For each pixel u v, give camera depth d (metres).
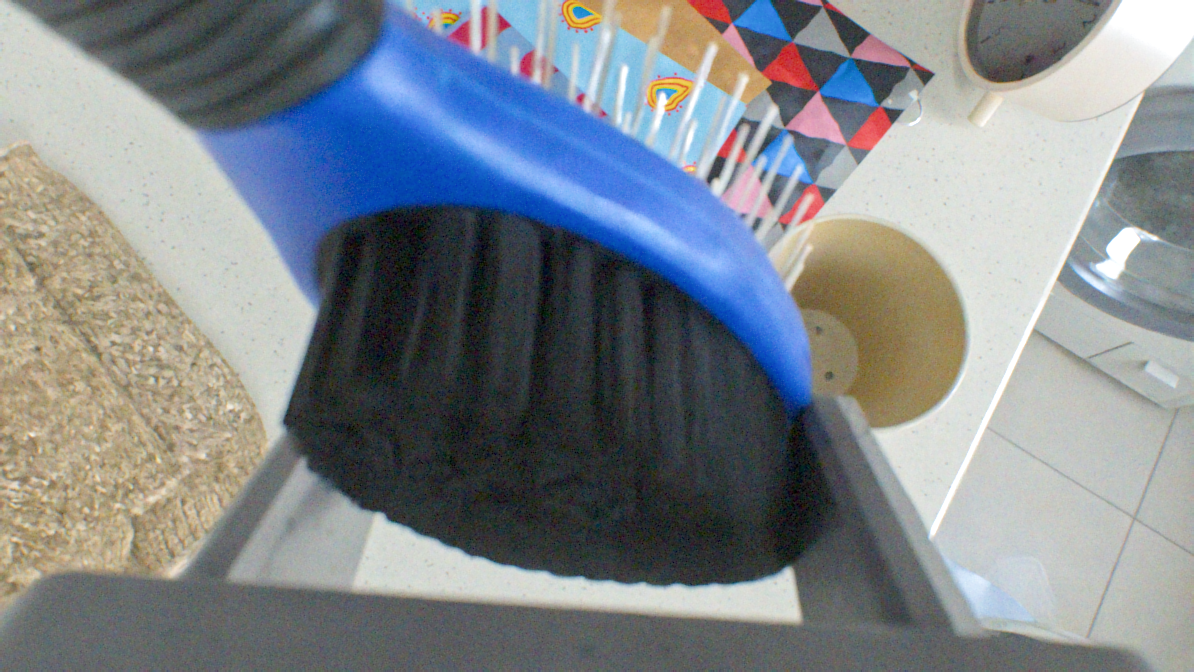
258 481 0.096
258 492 0.094
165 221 0.409
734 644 0.066
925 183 0.460
